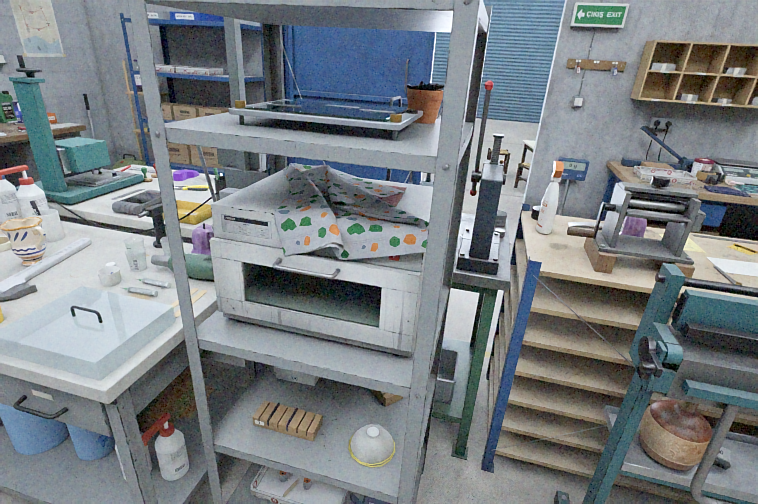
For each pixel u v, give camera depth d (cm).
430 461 169.8
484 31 95.9
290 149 76.3
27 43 341.6
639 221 146.2
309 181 107.9
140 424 150.2
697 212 119.6
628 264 136.4
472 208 469.7
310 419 123.2
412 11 64.5
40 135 164.2
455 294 293.0
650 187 125.1
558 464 157.7
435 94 101.9
